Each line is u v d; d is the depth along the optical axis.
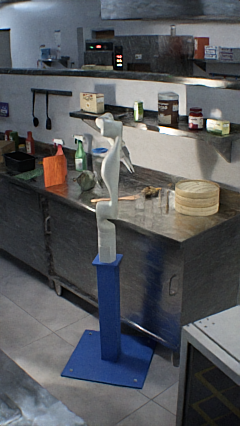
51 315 3.233
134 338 2.945
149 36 6.098
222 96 2.572
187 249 2.344
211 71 6.466
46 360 2.760
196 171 2.872
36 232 3.390
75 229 3.049
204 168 2.819
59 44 8.849
